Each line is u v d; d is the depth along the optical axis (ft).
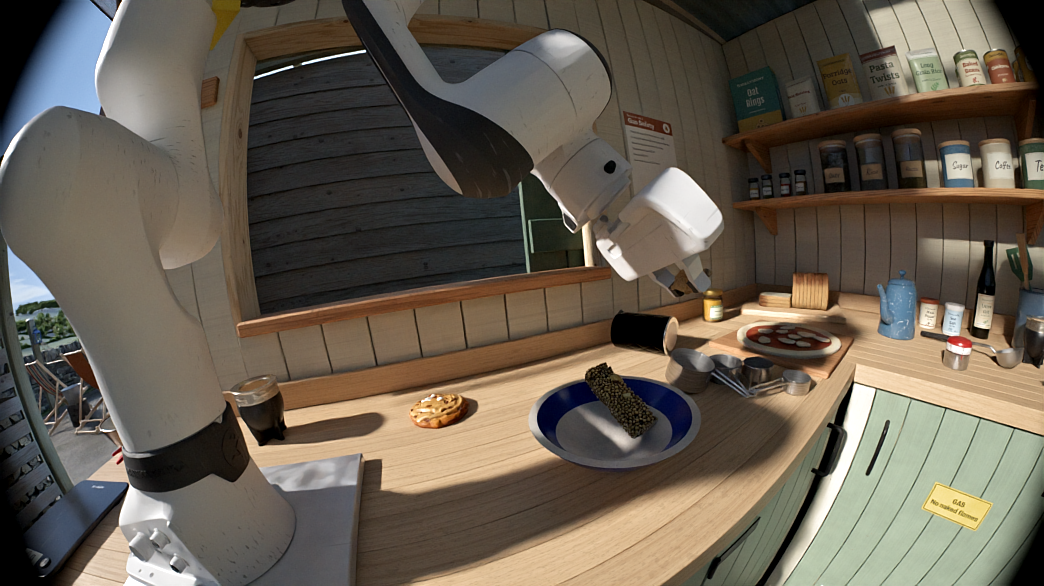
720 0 2.394
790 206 2.732
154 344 0.366
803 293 2.391
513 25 1.851
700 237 0.688
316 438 1.295
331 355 1.741
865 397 1.219
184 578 0.296
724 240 3.148
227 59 1.067
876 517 0.962
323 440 1.281
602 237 1.185
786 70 2.268
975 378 0.536
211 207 0.616
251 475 0.592
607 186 0.900
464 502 0.911
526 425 1.399
